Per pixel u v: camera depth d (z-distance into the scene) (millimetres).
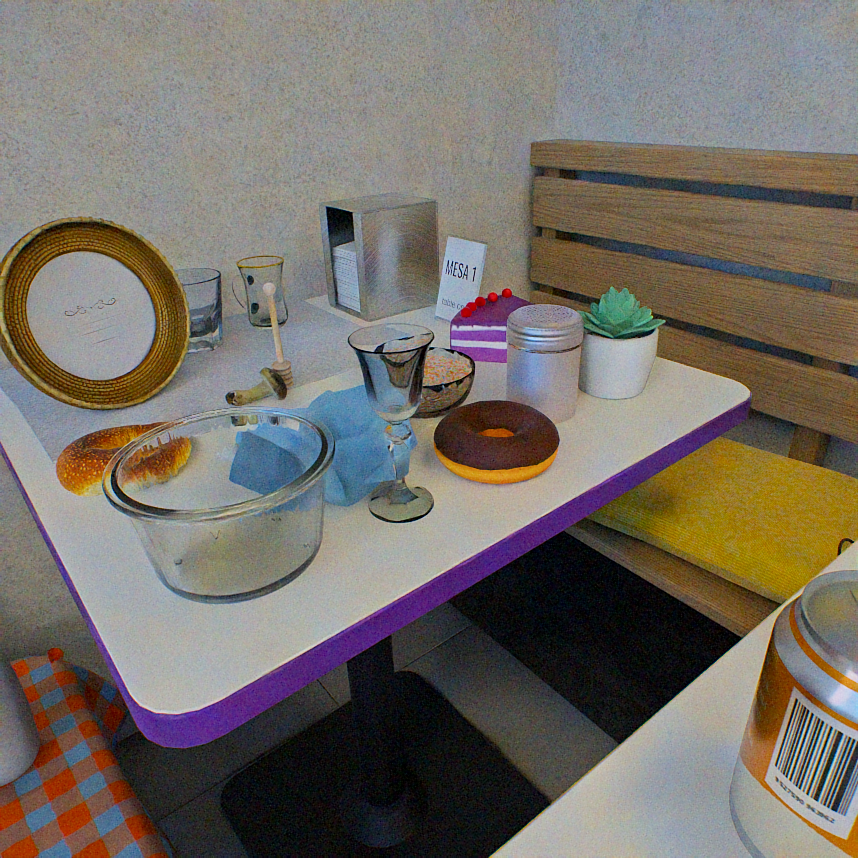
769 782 243
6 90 776
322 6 968
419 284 927
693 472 944
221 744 1169
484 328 737
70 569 449
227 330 874
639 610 949
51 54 791
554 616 1113
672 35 1091
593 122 1258
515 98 1246
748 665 360
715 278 1074
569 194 1252
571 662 1115
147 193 908
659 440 584
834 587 241
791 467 948
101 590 429
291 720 1209
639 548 906
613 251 1220
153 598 421
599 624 1028
